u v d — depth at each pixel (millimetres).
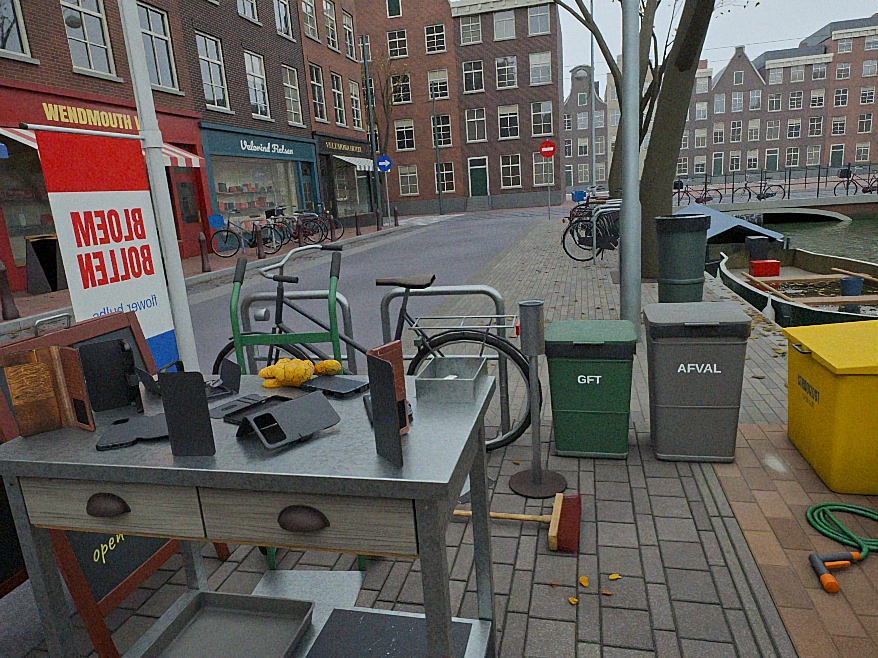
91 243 2275
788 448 2809
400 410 1132
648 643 1699
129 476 1102
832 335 2635
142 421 1292
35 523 1233
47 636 1309
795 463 2663
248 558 2254
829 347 2486
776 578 1928
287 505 1070
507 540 2244
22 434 1277
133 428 1254
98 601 1732
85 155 2254
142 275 2535
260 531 1099
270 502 1077
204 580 1800
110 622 1954
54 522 1219
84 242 2244
